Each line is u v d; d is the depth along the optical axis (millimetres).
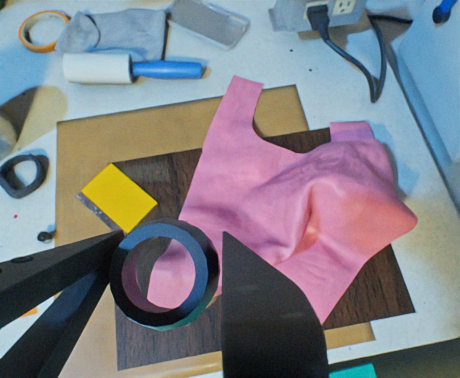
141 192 515
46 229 499
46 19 660
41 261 104
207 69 607
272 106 574
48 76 607
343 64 606
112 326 447
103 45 629
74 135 559
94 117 572
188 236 124
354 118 563
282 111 570
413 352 1232
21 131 564
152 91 590
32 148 551
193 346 436
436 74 625
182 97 585
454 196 613
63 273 106
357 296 455
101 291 129
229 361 63
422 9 633
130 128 562
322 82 591
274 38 631
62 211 509
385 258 474
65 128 565
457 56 570
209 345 436
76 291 120
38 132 563
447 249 478
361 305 451
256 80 596
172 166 534
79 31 629
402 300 452
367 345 433
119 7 669
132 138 555
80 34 627
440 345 1239
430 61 635
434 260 473
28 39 641
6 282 88
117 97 587
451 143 617
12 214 509
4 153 540
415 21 657
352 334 438
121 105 580
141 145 550
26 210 511
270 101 578
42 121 571
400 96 578
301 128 557
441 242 482
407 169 526
